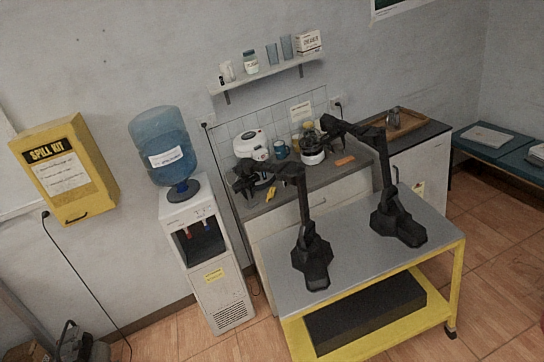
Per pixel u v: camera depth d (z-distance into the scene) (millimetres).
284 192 1647
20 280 1781
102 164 1629
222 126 1840
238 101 1828
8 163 1537
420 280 1750
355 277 1285
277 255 1495
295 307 1237
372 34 1966
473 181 2649
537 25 1963
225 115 1833
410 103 2291
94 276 1933
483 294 1827
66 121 1432
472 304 1795
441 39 2168
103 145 1659
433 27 2107
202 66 1682
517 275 1873
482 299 1805
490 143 2210
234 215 2022
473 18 2196
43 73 1447
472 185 2611
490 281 1883
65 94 1510
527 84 2136
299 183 1210
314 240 1361
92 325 2064
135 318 2165
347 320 1551
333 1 1797
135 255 1977
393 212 1425
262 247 1565
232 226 2154
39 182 1453
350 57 1974
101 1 1420
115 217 1835
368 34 1956
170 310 2236
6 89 1422
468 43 2267
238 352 1897
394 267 1281
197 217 1611
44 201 1633
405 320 1585
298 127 2023
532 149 1968
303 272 1361
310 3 1755
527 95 2159
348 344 1555
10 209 1620
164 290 2160
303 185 1236
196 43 1628
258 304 2149
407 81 2204
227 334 2015
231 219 2129
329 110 2056
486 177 2651
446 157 1860
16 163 1550
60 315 1954
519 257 1967
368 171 1735
